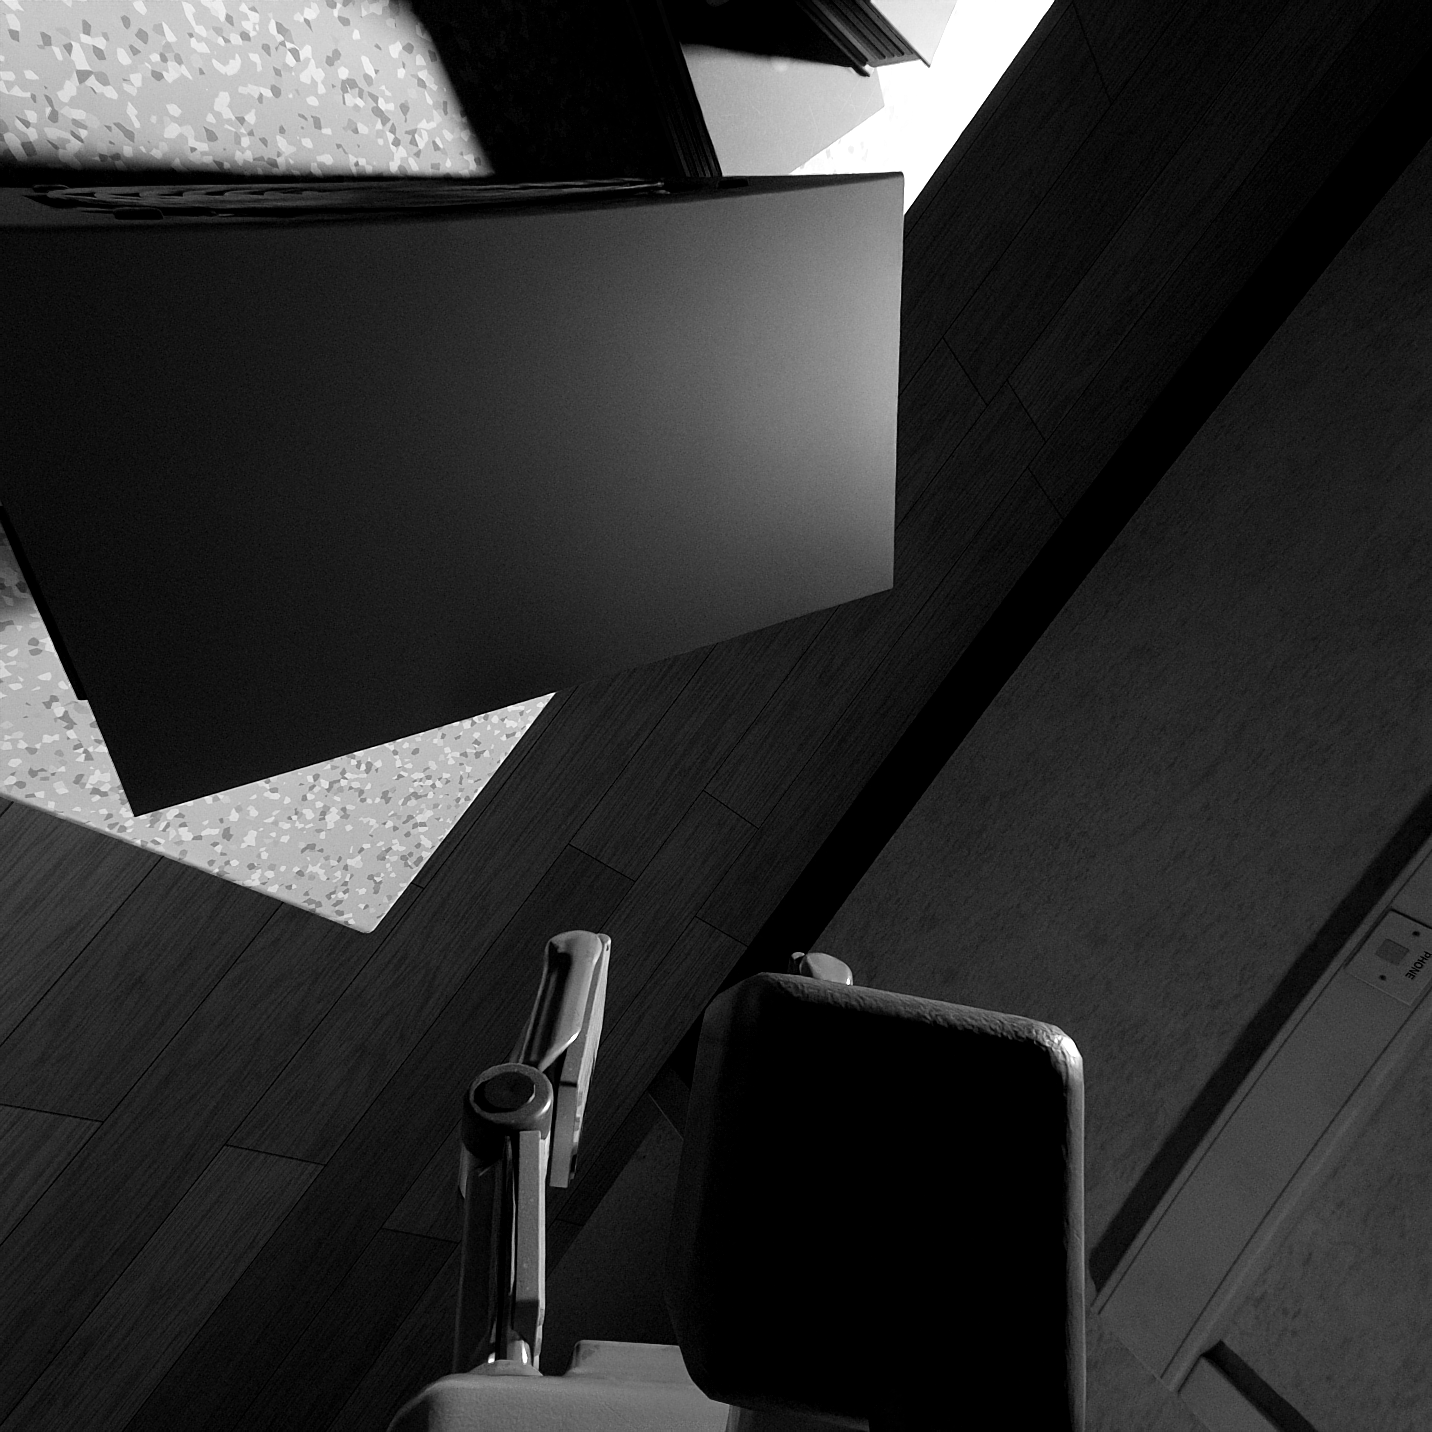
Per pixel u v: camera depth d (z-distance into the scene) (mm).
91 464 166
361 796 371
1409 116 1895
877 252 225
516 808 1505
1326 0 1769
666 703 1578
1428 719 1409
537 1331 158
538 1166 175
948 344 1619
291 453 179
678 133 337
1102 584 1797
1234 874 1449
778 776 1757
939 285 1571
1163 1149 1349
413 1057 1569
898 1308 66
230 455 175
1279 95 1791
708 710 1626
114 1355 1493
